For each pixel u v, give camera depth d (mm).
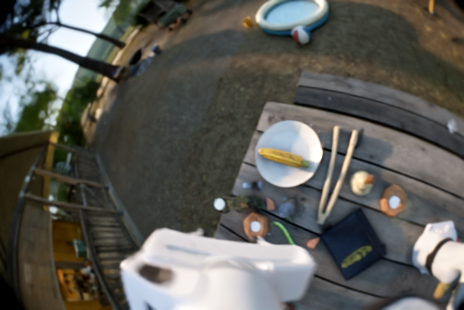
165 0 3597
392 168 398
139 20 5940
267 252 179
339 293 366
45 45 2122
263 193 620
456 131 347
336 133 513
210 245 180
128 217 2470
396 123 619
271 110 690
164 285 79
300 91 962
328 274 415
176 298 70
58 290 461
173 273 94
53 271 601
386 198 374
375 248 346
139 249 1943
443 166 267
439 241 167
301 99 947
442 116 427
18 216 579
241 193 666
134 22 6085
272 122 674
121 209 2684
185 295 72
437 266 118
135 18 5728
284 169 598
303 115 613
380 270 320
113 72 4890
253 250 182
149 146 2519
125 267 84
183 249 162
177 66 2798
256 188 639
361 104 748
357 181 422
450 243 116
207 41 2532
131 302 78
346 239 406
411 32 804
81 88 5625
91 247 1357
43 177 2877
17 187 1369
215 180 1670
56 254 2123
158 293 73
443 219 221
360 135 484
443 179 259
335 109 826
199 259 145
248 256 166
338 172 500
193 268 130
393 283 268
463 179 184
